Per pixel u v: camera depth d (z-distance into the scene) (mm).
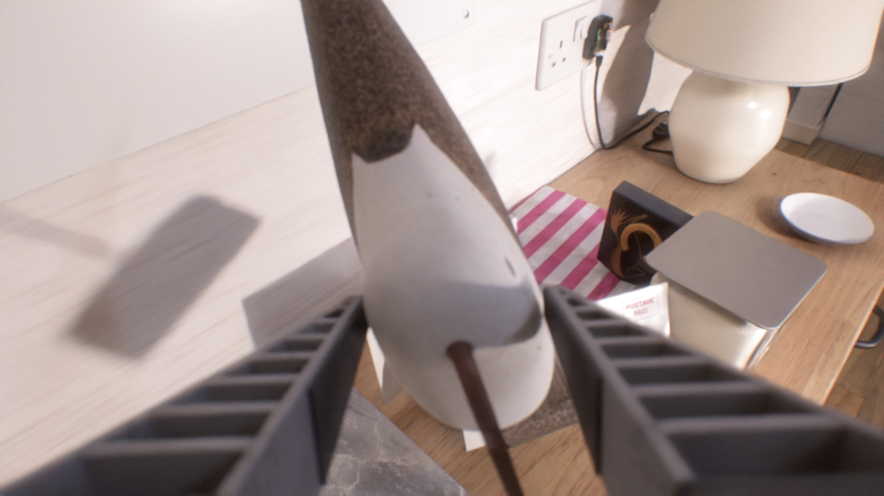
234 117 412
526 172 771
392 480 476
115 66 331
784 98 731
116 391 444
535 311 141
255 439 74
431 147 154
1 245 337
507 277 125
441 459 492
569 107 777
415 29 491
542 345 143
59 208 352
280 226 491
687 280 500
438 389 137
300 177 483
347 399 117
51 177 333
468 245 120
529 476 479
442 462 490
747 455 71
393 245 123
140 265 410
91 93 328
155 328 444
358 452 496
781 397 78
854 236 700
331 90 172
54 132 323
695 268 512
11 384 380
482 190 160
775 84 630
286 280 527
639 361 93
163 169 390
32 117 312
